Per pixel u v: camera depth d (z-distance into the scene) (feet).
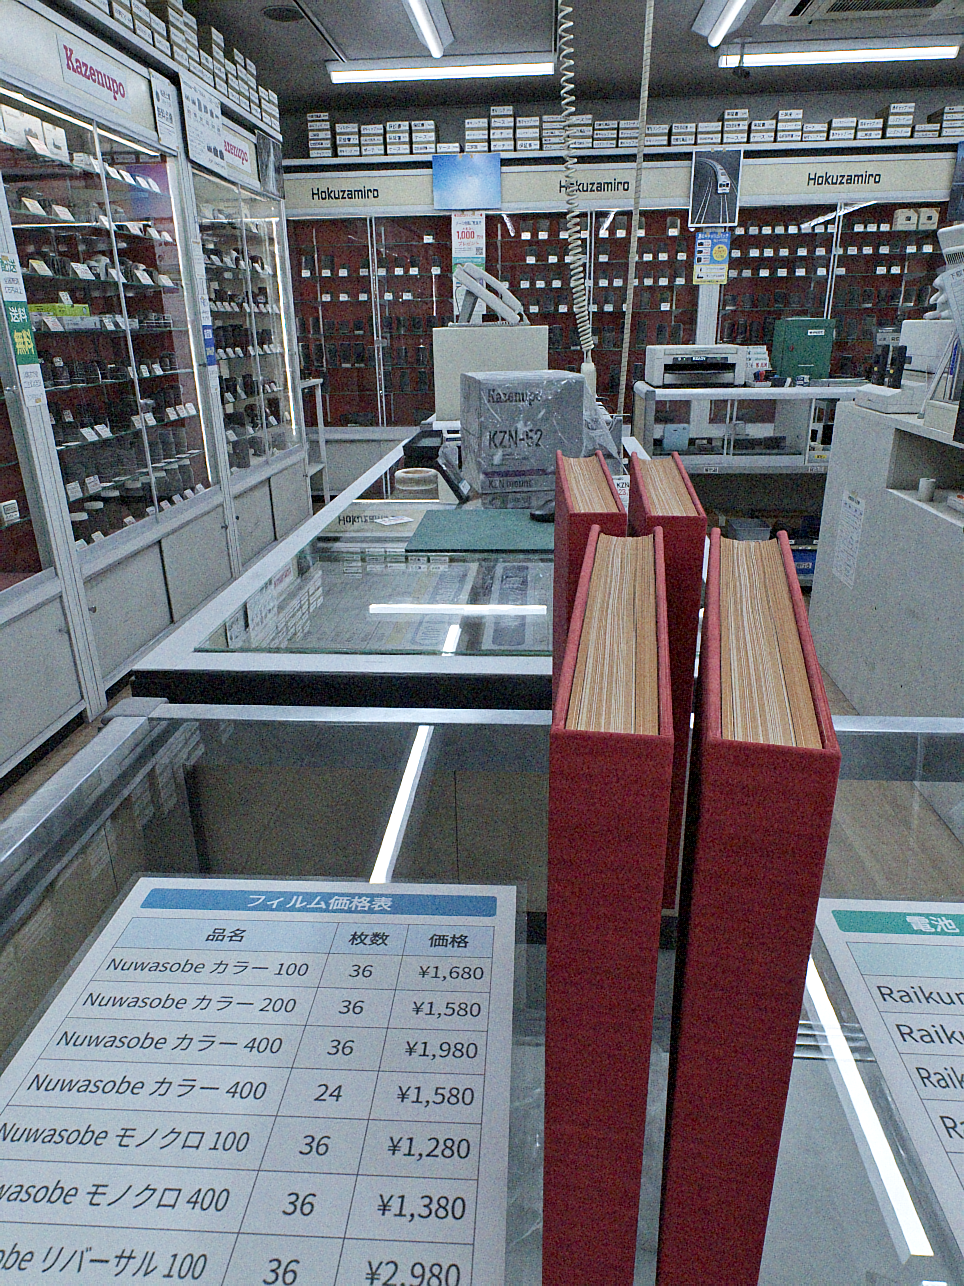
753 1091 0.645
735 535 12.475
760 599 0.860
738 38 13.721
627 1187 0.712
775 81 16.350
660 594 0.843
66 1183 0.979
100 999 1.246
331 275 18.098
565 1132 0.701
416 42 13.693
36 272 8.373
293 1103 1.074
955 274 6.316
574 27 13.123
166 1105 1.074
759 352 12.781
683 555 1.192
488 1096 1.079
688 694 1.269
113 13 9.122
